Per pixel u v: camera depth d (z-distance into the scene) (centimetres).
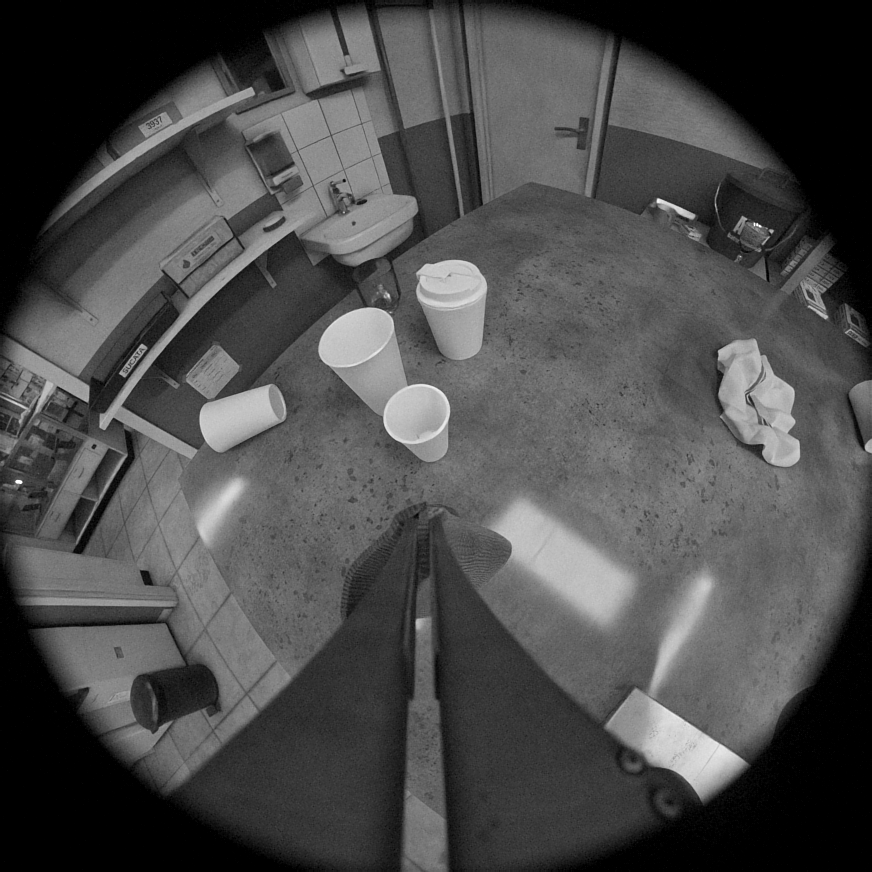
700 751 15.8
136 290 54.2
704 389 34.9
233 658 108.2
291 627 31.7
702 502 29.0
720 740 16.1
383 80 60.9
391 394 36.7
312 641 30.7
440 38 57.0
